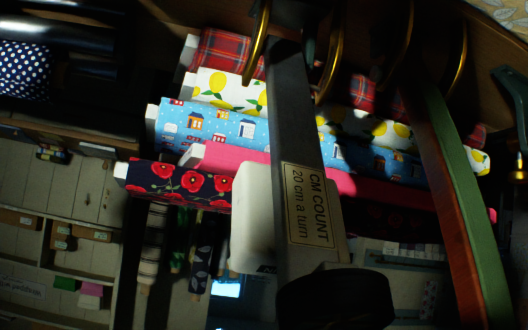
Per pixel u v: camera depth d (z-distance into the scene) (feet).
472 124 2.012
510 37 1.220
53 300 5.954
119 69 1.910
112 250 6.367
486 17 1.156
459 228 0.887
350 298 0.589
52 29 1.474
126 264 6.693
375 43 1.386
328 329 0.670
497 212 22.325
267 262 0.872
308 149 1.021
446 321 25.073
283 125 1.048
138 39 1.817
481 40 1.306
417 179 1.841
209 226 5.887
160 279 8.339
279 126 1.040
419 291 10.275
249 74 1.183
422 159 1.084
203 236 5.871
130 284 6.674
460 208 0.911
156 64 2.109
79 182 6.311
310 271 0.788
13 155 5.983
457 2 1.129
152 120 1.605
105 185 6.443
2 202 5.848
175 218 6.328
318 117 1.717
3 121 4.668
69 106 5.018
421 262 10.297
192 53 1.649
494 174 13.813
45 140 5.507
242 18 1.526
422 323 10.148
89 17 1.616
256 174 0.987
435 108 1.118
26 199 5.994
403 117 1.869
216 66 1.623
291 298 0.638
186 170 1.523
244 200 0.931
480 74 1.567
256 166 1.005
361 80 1.773
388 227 1.763
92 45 1.543
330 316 0.643
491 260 0.828
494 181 14.889
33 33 1.457
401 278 10.127
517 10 1.052
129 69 1.890
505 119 1.973
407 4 1.135
